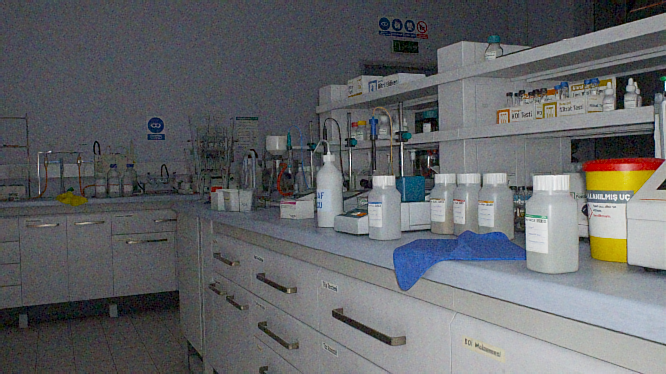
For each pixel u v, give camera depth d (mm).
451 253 1055
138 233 4514
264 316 2055
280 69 5705
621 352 764
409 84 2176
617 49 1537
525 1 6555
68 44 4940
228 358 2513
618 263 965
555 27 6181
